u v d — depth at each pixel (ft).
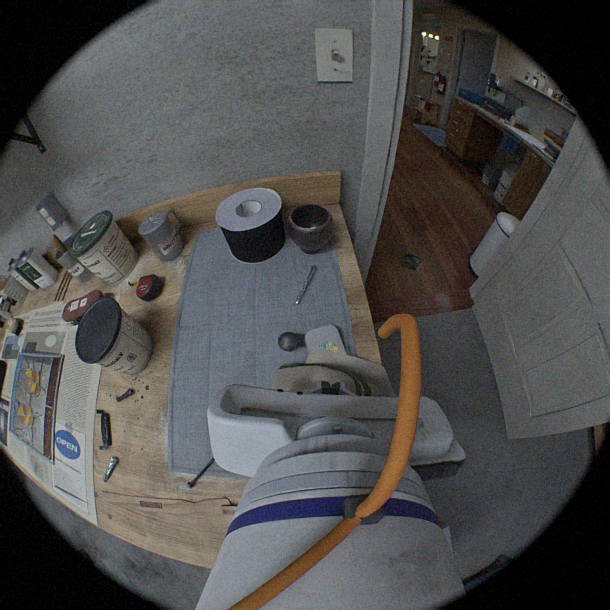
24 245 1.513
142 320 1.438
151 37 0.567
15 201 1.017
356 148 1.511
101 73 0.623
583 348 1.467
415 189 6.401
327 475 0.237
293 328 1.334
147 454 0.989
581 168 1.059
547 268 2.132
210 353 1.288
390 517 0.166
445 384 3.606
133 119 1.026
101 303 1.071
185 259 1.681
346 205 2.006
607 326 1.060
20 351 1.347
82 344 0.943
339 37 0.771
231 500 0.881
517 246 2.802
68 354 1.319
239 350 1.286
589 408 1.166
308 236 1.351
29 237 1.464
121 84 0.767
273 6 0.576
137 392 1.181
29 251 1.407
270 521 0.181
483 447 2.887
